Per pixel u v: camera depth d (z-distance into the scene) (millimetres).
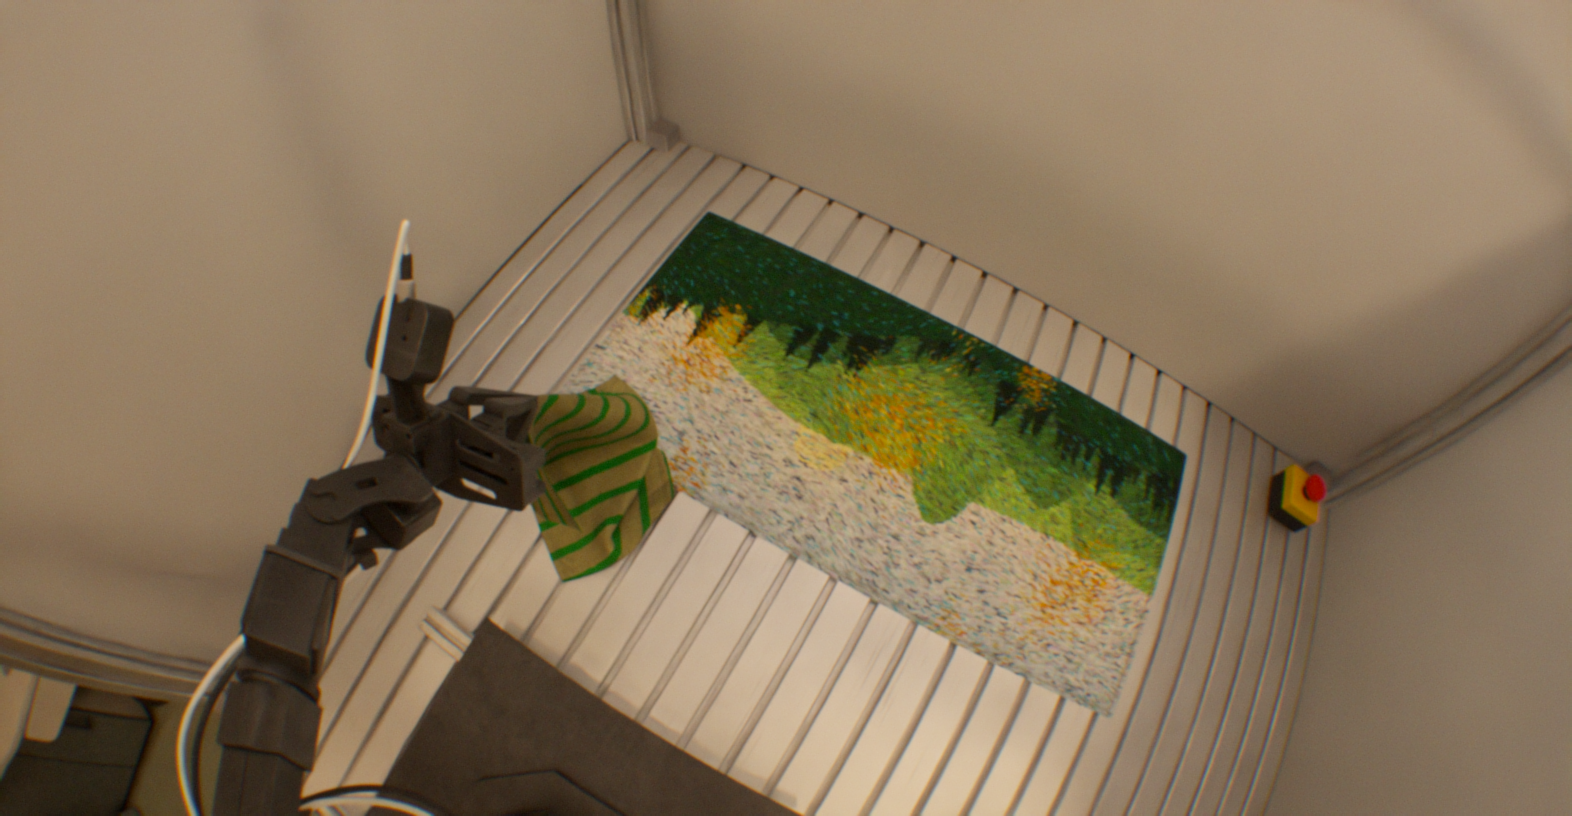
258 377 482
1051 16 466
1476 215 279
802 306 775
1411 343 441
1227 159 470
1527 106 154
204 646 491
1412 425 502
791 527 654
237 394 461
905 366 744
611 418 585
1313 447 667
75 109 175
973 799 540
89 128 196
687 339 748
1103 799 528
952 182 719
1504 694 218
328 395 592
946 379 739
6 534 202
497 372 720
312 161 432
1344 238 431
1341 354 532
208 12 245
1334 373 559
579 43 678
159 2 197
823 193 857
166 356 360
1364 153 349
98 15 151
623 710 565
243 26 284
